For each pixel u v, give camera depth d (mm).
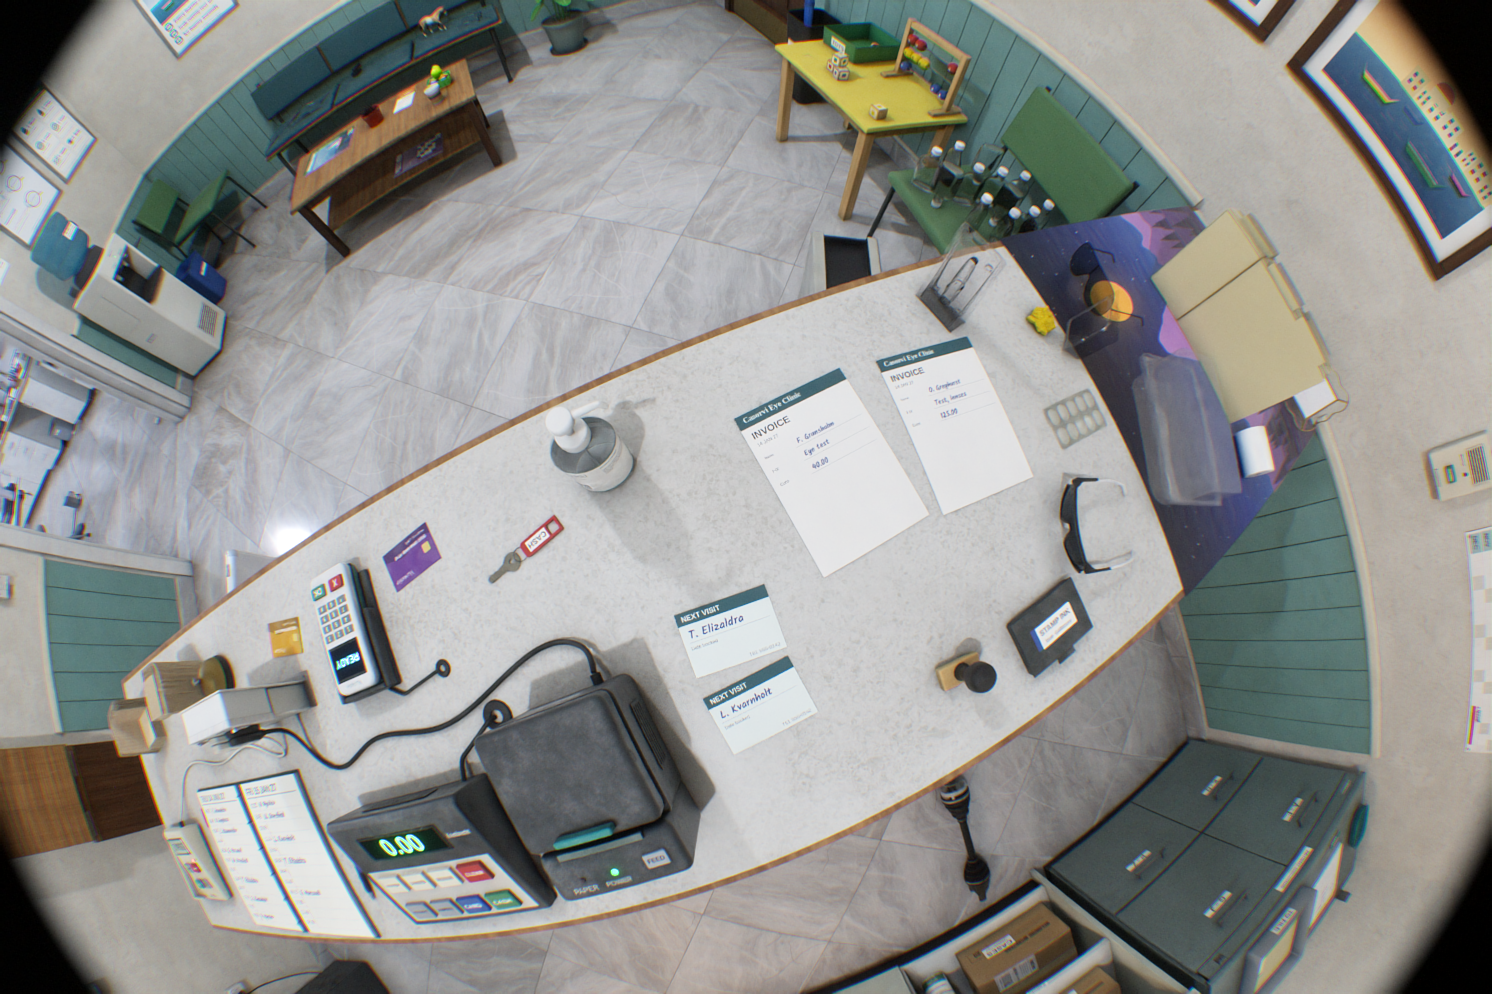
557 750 359
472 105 1406
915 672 508
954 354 588
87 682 536
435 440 1500
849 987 1051
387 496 534
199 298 1375
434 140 1629
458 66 1424
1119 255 650
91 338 746
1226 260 469
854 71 1302
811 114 1872
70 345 605
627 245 1671
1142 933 665
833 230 1705
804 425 562
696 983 1130
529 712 433
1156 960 576
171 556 1347
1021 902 1108
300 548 515
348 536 521
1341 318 467
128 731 341
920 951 1136
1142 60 605
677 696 498
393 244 1690
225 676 446
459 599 511
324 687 476
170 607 1137
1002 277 621
